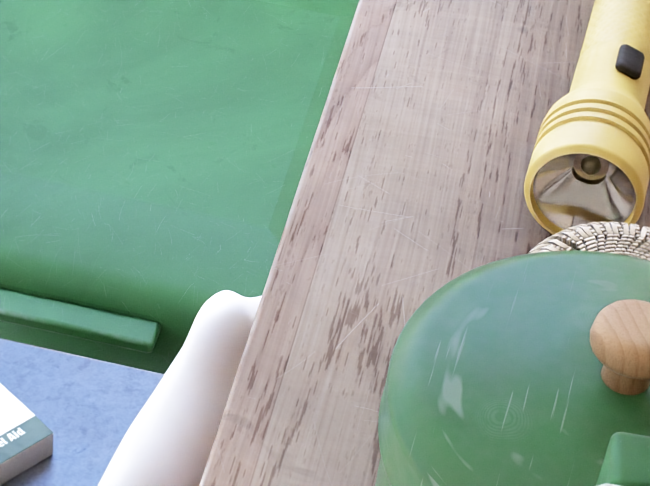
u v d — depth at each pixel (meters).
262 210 1.492
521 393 0.440
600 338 0.433
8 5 1.660
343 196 0.714
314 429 0.624
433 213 0.713
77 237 1.457
